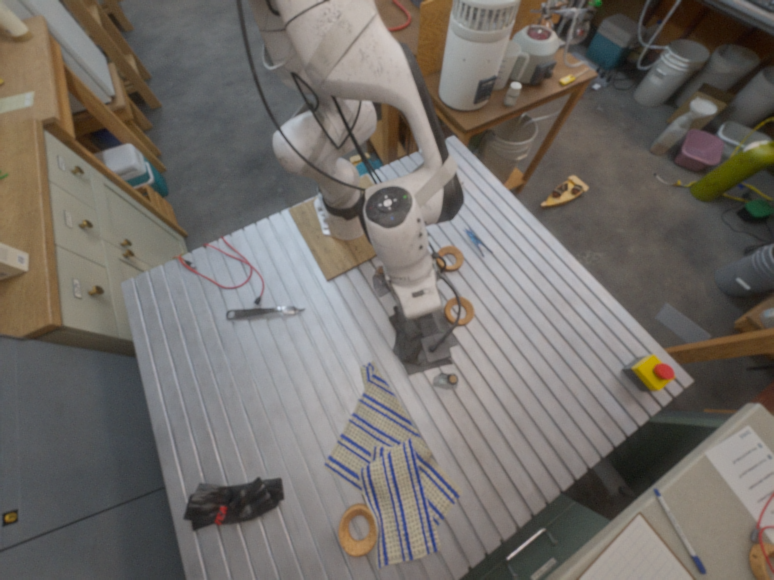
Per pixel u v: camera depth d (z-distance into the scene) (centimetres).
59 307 75.3
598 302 81.9
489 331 78.5
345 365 74.8
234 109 239.5
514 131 174.0
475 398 72.6
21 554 50.2
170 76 258.3
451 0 107.1
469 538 60.2
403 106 36.2
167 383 73.1
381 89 34.0
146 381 73.3
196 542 60.1
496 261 87.4
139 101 244.1
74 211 99.3
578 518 70.1
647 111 237.1
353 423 69.0
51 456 61.2
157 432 68.5
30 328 70.4
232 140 224.4
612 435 68.0
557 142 222.6
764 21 160.1
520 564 67.2
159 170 208.5
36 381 65.6
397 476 62.6
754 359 154.4
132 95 247.4
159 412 70.3
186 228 190.4
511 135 176.9
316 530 60.8
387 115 142.5
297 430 68.6
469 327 78.9
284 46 44.0
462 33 94.5
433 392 73.2
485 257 88.0
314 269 86.5
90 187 114.3
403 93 34.8
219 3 311.4
